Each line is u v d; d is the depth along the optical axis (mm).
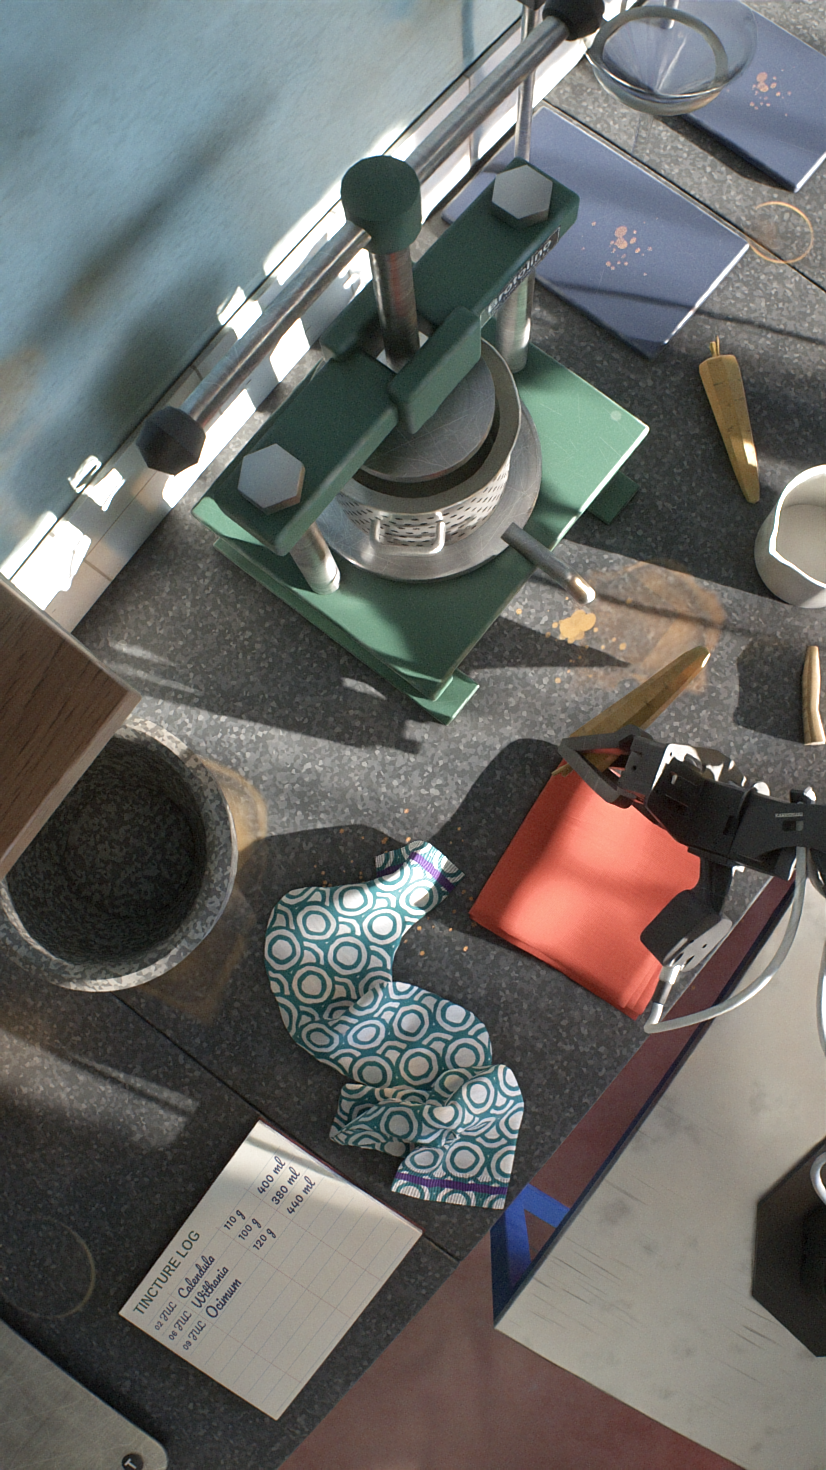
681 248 1027
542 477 888
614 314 1022
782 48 1044
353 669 1011
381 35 755
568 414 891
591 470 888
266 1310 959
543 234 663
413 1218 977
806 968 1096
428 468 746
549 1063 987
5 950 865
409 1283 973
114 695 577
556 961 987
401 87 835
